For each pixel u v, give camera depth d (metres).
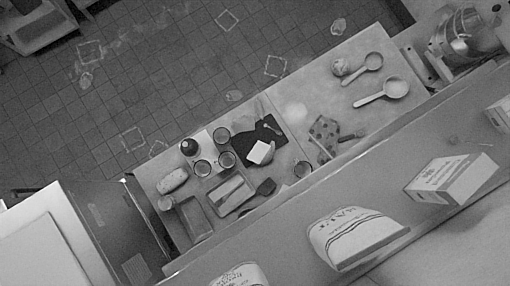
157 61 2.691
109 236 1.165
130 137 2.621
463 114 0.912
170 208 1.592
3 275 1.015
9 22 2.314
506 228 0.671
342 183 0.891
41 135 2.622
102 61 2.690
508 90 0.920
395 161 0.897
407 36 2.193
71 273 1.016
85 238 1.035
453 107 0.914
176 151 1.704
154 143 2.616
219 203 1.661
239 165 1.696
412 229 0.876
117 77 2.675
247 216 1.215
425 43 2.188
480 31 1.636
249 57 2.695
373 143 1.246
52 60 2.690
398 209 0.883
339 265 0.615
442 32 1.861
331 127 1.697
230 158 1.691
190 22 2.728
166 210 1.560
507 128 0.871
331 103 1.733
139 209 1.653
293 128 1.718
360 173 0.894
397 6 2.656
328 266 0.866
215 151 1.703
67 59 2.692
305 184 1.228
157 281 1.331
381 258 0.830
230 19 2.731
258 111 1.690
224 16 2.734
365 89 1.742
